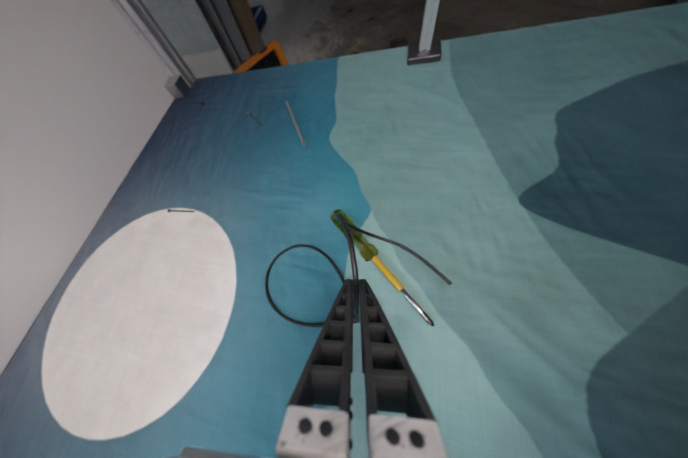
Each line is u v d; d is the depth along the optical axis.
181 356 0.294
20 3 0.338
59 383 0.318
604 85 0.318
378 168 0.347
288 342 0.271
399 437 0.066
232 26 1.807
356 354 0.249
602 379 0.198
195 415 0.260
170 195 0.432
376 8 2.077
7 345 0.351
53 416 0.299
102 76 0.440
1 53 0.325
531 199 0.275
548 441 0.190
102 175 0.452
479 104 0.354
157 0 1.704
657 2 1.360
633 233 0.237
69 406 0.300
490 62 0.386
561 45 0.366
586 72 0.334
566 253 0.243
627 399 0.189
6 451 0.294
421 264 0.273
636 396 0.189
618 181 0.262
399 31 1.843
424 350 0.236
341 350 0.105
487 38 0.413
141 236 0.403
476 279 0.253
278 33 2.313
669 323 0.203
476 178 0.303
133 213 0.435
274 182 0.384
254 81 0.535
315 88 0.469
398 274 0.274
